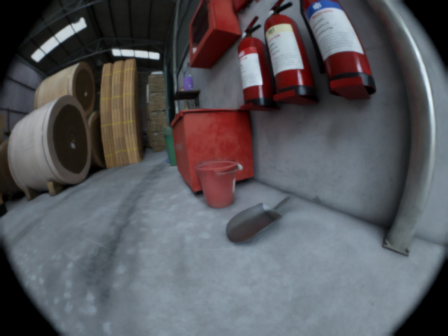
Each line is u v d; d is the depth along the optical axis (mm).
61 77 752
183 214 564
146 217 535
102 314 81
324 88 392
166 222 502
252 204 603
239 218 453
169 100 2785
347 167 379
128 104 2084
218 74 1089
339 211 414
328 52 219
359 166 334
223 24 616
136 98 2461
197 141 673
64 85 832
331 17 148
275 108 598
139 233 419
